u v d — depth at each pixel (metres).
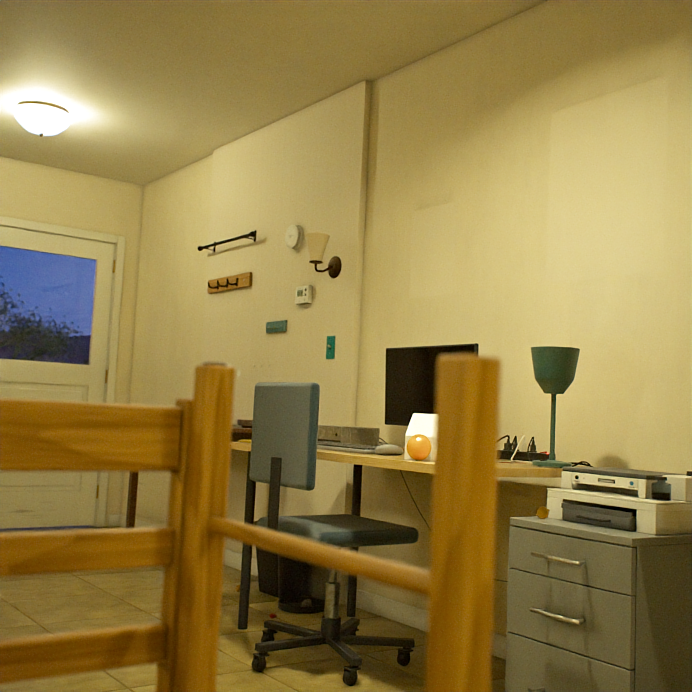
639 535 2.307
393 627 3.718
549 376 2.810
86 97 4.776
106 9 3.707
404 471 3.881
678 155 2.903
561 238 3.271
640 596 2.249
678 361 2.834
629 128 3.070
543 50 3.431
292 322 4.668
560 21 3.374
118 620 3.615
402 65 4.123
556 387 2.820
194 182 5.898
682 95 2.912
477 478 0.611
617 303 3.043
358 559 0.708
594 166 3.178
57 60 4.286
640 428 2.926
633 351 2.974
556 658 2.401
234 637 3.428
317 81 4.371
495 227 3.556
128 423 0.930
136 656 0.926
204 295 5.631
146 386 6.248
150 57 4.184
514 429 3.376
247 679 2.905
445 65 3.899
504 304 3.477
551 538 2.449
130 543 0.927
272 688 2.823
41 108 4.859
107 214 6.443
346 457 2.970
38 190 6.164
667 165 2.933
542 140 3.392
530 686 2.466
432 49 3.931
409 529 3.135
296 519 3.218
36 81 4.581
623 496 2.481
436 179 3.879
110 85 4.577
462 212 3.723
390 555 3.909
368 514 4.062
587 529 2.378
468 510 0.605
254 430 3.219
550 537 2.452
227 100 4.703
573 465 2.906
